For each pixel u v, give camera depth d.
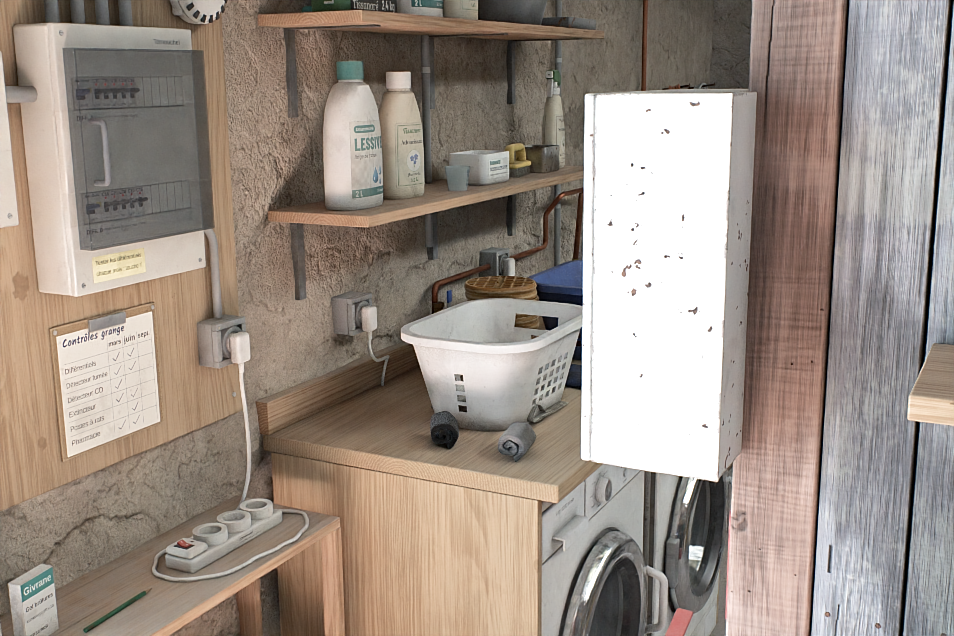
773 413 1.148
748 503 1.180
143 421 1.908
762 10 1.074
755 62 1.087
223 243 2.059
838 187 1.078
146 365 1.902
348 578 2.212
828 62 1.055
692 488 2.728
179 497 2.052
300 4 2.235
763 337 1.137
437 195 2.438
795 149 1.085
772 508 1.169
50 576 1.645
